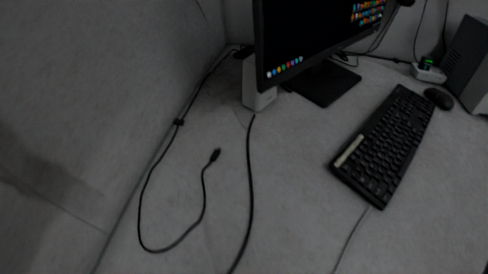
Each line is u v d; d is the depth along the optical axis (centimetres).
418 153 40.8
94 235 29.9
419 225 30.2
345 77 60.6
